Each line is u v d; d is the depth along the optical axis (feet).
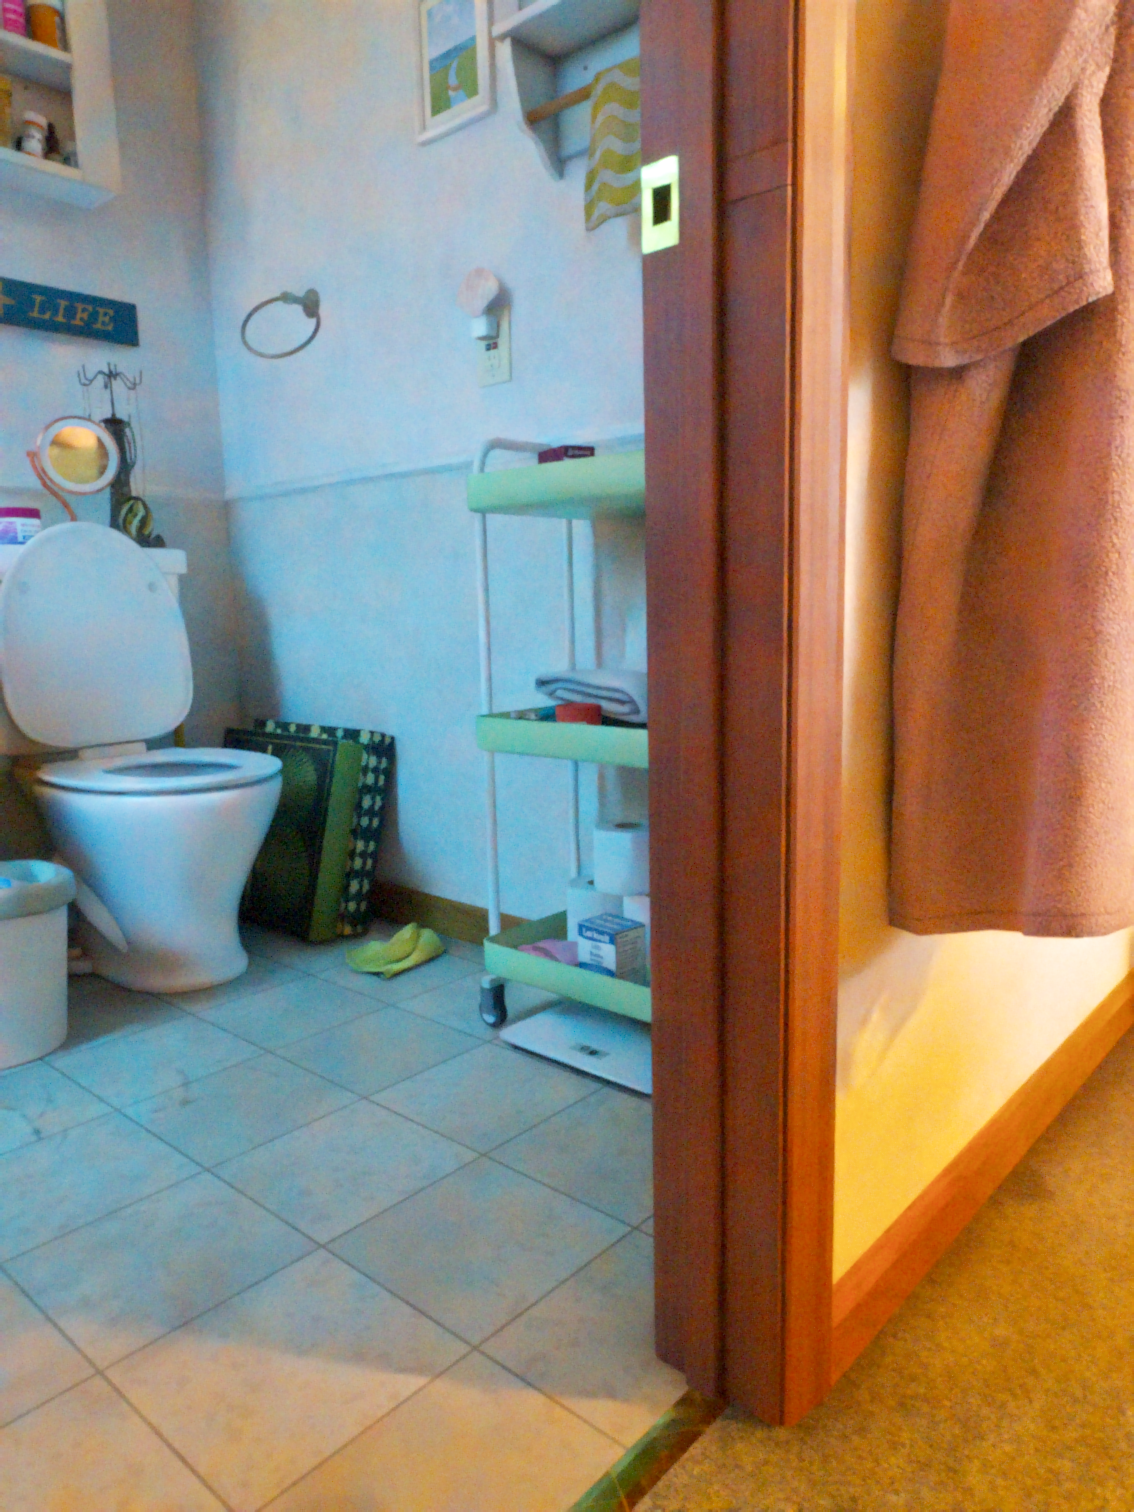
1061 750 2.457
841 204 2.298
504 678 6.128
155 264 7.310
